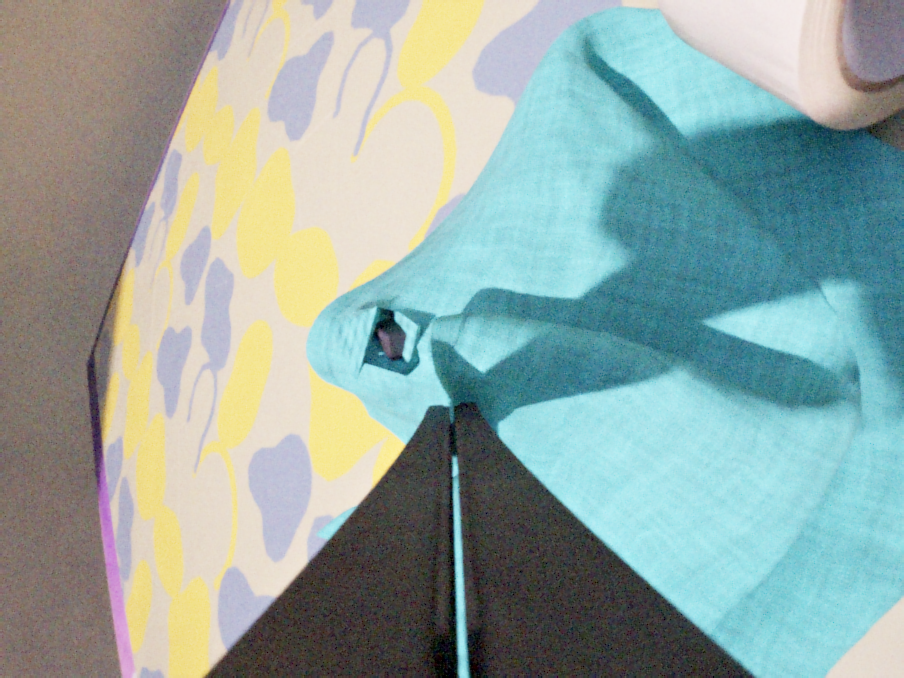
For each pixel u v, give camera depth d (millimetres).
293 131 367
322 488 269
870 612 102
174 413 440
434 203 245
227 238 419
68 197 708
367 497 67
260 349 344
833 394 112
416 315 133
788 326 129
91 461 1025
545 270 130
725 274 130
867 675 108
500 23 234
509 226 134
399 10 298
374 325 132
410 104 272
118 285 673
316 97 352
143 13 616
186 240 495
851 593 105
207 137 509
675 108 161
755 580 119
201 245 461
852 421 108
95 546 913
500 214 137
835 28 87
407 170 264
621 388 114
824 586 109
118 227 772
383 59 300
